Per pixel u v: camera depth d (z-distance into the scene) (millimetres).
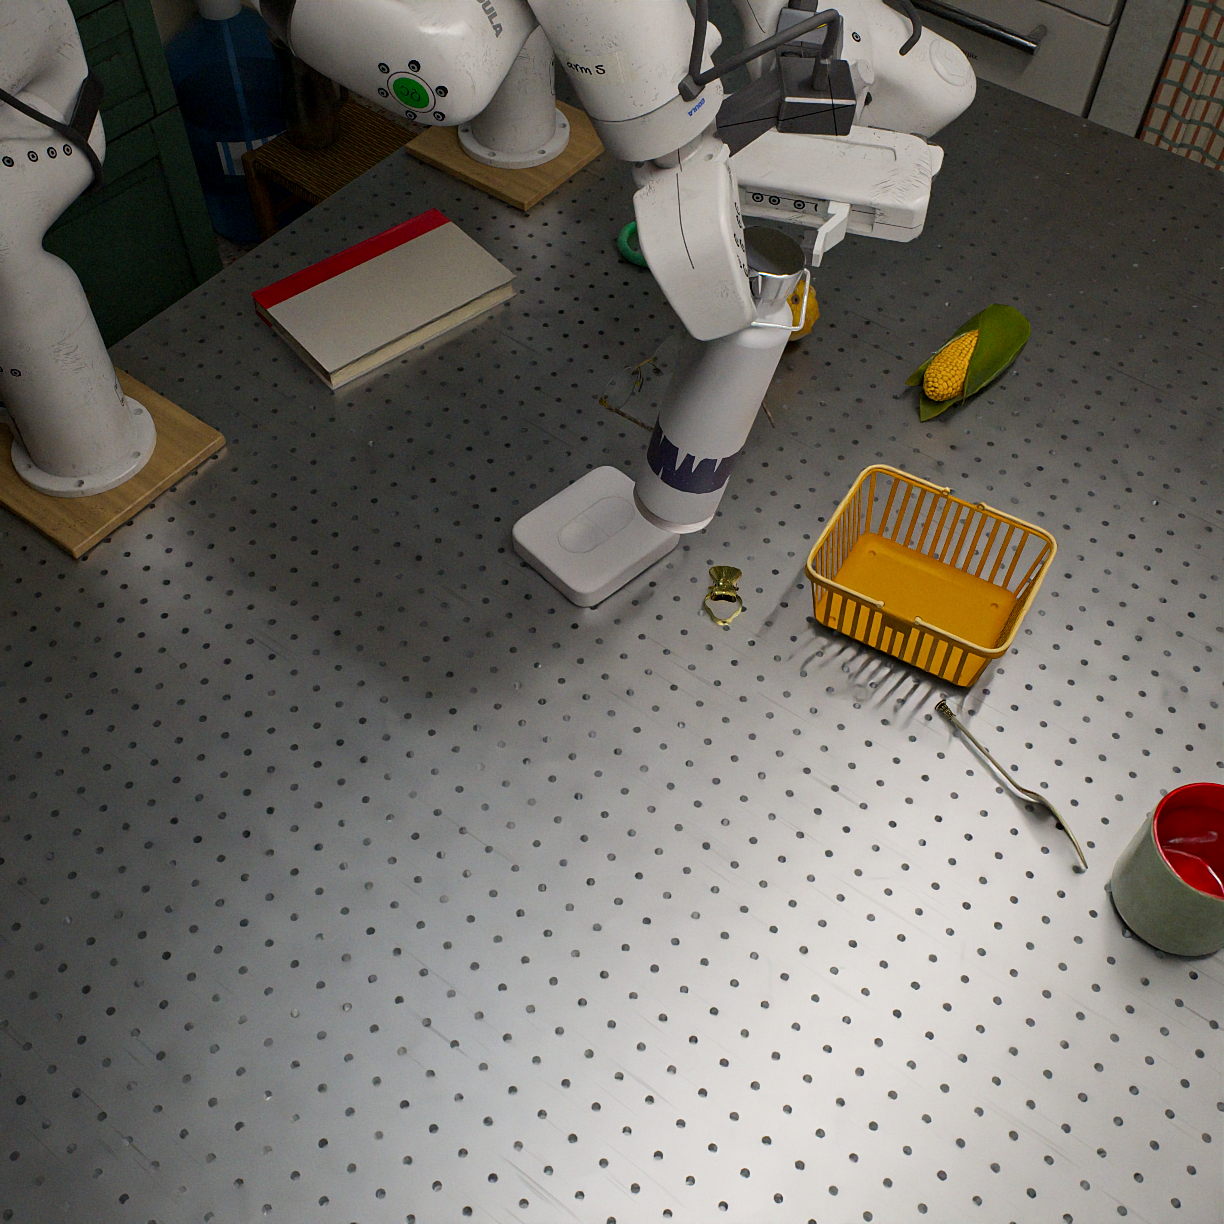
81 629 1111
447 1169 859
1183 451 1245
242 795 1019
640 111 728
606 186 1478
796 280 853
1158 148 1531
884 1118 881
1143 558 1168
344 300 1322
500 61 711
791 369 1306
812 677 1089
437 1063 899
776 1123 878
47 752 1040
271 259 1398
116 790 1021
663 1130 875
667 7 697
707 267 743
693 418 936
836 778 1033
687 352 911
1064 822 984
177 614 1121
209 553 1161
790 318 892
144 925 956
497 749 1046
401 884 977
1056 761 1048
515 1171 859
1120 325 1349
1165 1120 882
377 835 1000
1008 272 1397
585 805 1017
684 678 1088
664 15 697
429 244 1375
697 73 718
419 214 1445
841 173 928
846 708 1072
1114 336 1339
